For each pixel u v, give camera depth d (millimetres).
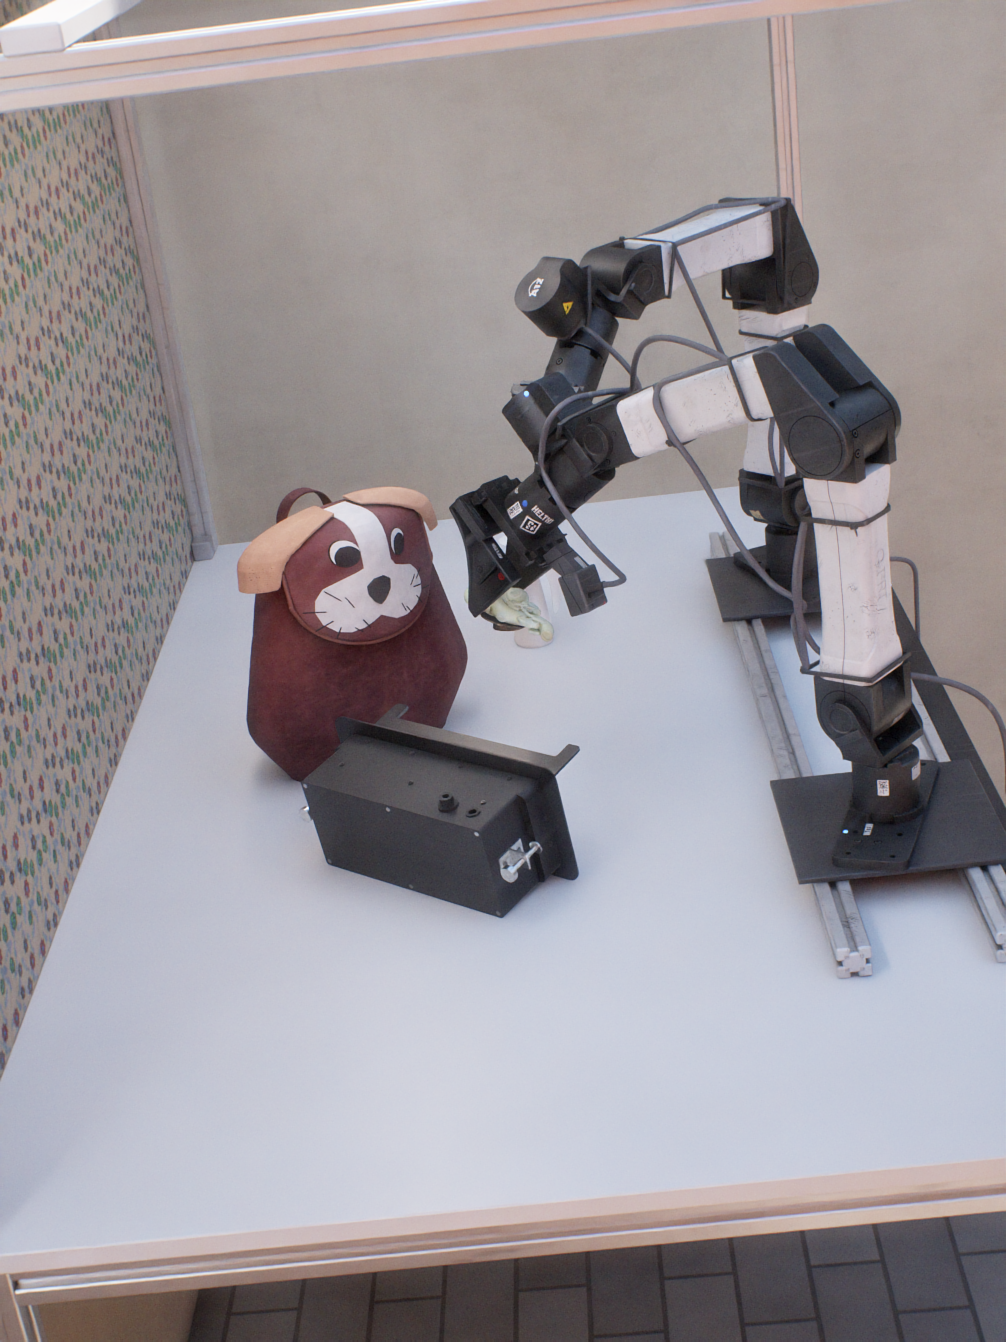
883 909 1780
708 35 2797
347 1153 1550
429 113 2848
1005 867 1826
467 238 2923
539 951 1784
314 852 2004
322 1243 1497
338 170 2884
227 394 3029
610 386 3015
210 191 2899
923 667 2237
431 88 2833
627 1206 1471
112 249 2526
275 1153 1561
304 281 2954
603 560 1927
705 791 2024
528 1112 1570
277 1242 1484
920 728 1834
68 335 2241
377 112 2848
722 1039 1629
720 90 2828
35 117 2200
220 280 2955
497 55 2813
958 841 1802
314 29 1119
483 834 1794
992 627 3173
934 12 2779
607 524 2776
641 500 2851
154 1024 1750
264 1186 1525
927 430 3037
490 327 2979
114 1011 1777
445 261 2938
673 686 2263
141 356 2634
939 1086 1538
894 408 1721
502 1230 1493
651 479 3077
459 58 2815
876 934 1744
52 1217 1521
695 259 2130
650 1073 1598
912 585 3145
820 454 1691
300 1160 1549
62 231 2267
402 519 2101
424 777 1882
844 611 1767
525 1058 1637
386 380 3016
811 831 1850
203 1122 1609
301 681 2079
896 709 1808
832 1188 1466
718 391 1764
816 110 2838
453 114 2848
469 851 1816
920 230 2908
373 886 1927
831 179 2879
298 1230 1479
